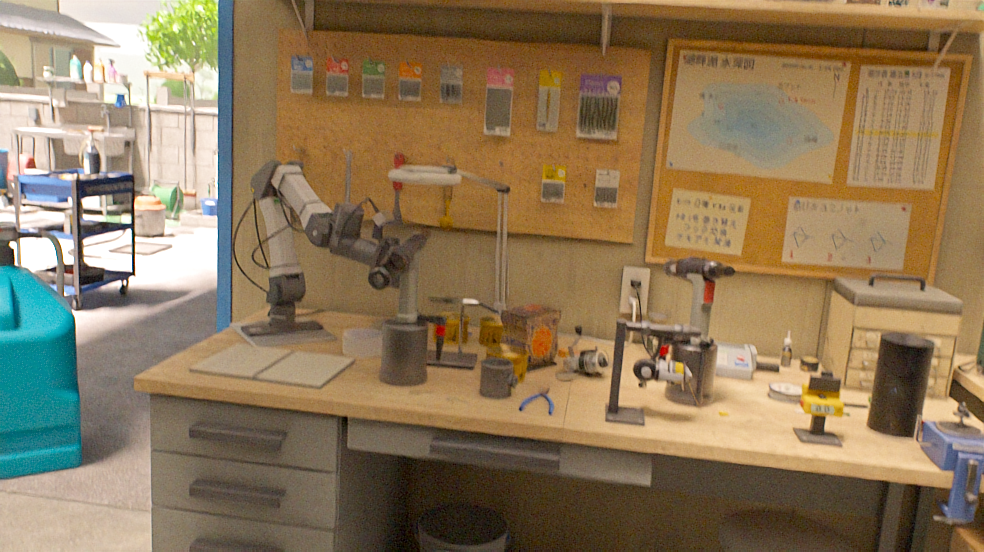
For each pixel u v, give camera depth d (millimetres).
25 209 8861
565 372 1951
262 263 2379
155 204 7581
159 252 6978
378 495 2084
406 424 1668
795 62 2060
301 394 1682
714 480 2247
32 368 2770
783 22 2037
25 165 8934
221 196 2354
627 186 2166
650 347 2140
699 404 1758
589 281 2250
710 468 2242
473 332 2253
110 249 6829
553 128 2152
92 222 5259
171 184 9059
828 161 2091
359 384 1767
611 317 2260
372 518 2045
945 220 2090
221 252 2385
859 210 2102
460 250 2287
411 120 2218
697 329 1623
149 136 8902
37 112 9121
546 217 2212
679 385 1774
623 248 2221
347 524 1826
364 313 2362
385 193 2264
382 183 2261
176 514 1784
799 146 2095
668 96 2120
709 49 2085
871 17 1857
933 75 2020
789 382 1994
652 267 2219
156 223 7589
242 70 2285
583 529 2384
